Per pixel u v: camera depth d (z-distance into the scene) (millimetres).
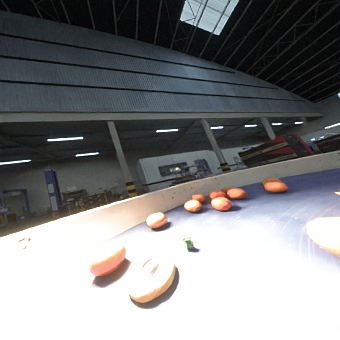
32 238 256
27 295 189
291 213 269
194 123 7648
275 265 150
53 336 124
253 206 356
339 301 104
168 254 217
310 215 245
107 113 5191
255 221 267
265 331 95
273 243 189
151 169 7115
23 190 7863
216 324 106
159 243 260
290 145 1062
